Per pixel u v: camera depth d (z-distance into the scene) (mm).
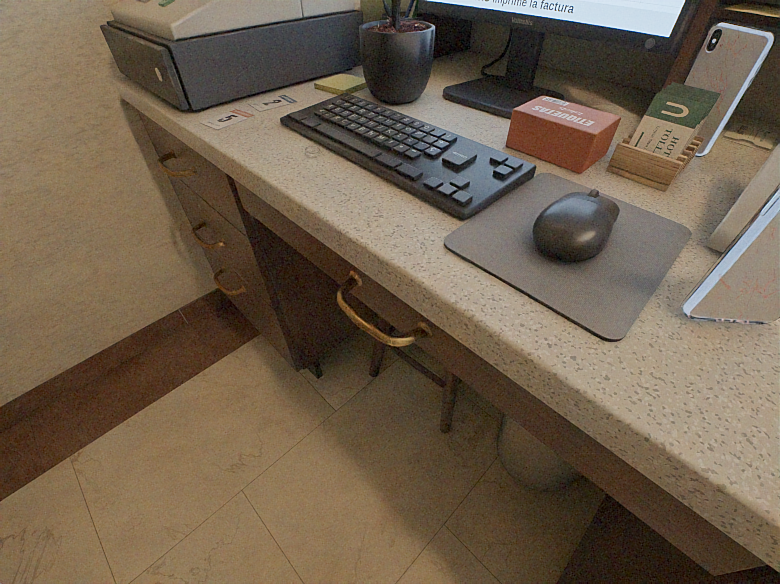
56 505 851
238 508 855
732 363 248
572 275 306
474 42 866
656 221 362
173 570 767
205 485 890
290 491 882
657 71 649
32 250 829
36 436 970
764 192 322
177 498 868
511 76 617
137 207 949
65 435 974
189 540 807
